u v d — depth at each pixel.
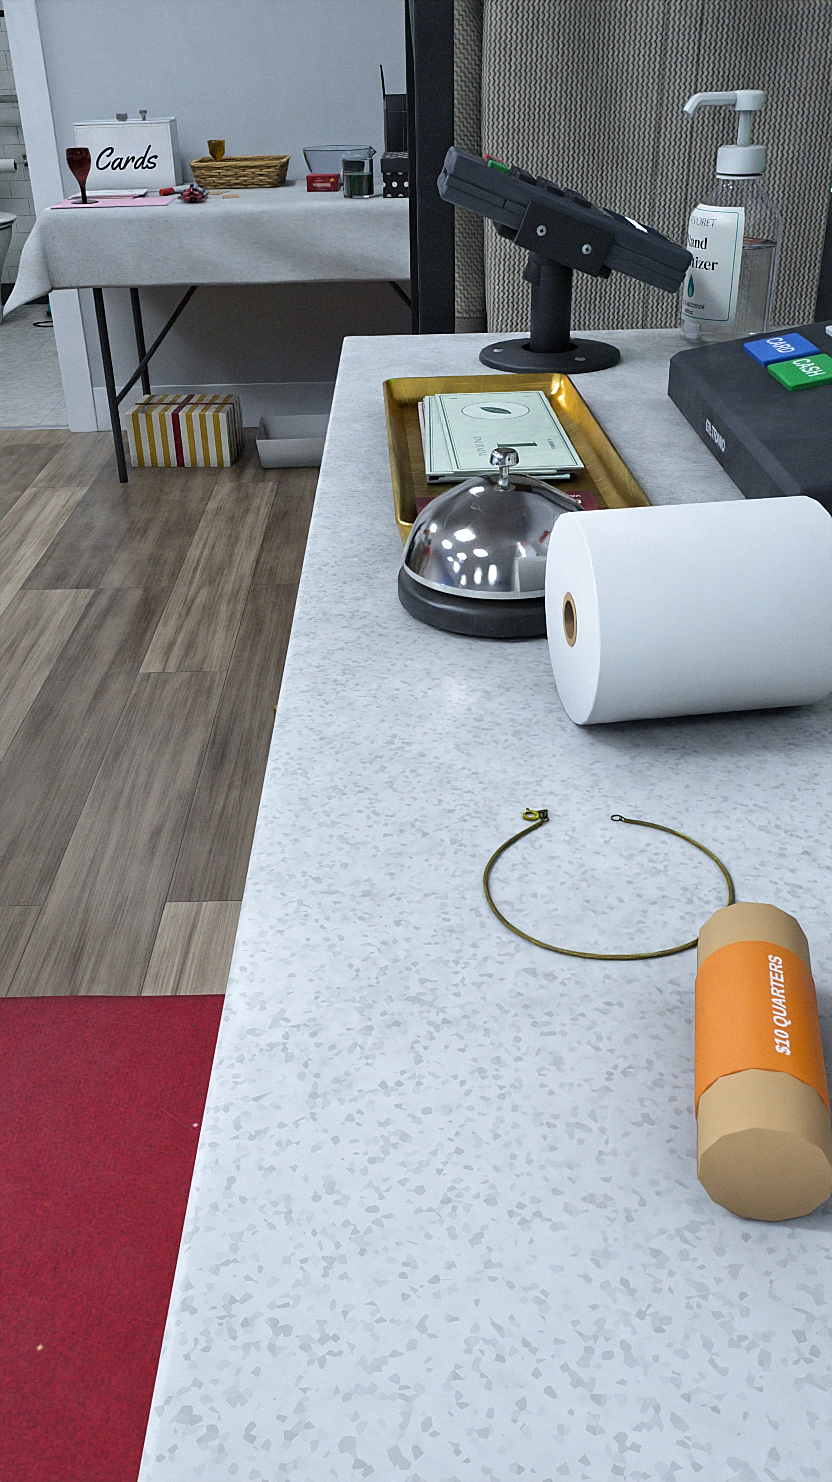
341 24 3.526
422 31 0.932
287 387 4.010
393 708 0.428
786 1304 0.225
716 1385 0.212
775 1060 0.242
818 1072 0.246
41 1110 1.471
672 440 0.701
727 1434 0.204
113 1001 1.629
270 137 3.666
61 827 2.014
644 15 1.175
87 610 2.784
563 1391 0.211
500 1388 0.212
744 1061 0.243
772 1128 0.228
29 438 4.018
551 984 0.302
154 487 3.546
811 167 1.227
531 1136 0.261
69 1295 1.252
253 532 3.203
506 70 1.187
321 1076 0.277
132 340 3.947
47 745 2.251
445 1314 0.225
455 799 0.376
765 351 0.709
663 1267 0.232
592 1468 0.200
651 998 0.297
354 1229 0.241
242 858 1.926
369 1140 0.261
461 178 0.790
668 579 0.374
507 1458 0.202
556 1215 0.243
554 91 1.196
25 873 1.904
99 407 4.036
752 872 0.340
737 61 1.189
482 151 1.228
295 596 2.828
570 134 1.215
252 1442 0.205
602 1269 0.232
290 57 3.565
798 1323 0.222
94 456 3.826
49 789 2.117
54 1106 1.476
